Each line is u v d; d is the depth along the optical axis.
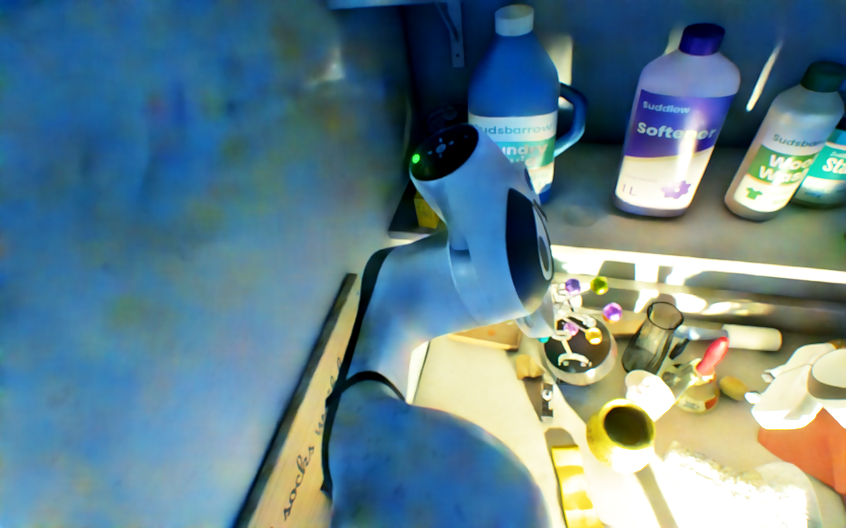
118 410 0.279
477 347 1.080
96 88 0.245
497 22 0.528
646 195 0.628
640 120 0.557
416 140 0.842
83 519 0.264
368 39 0.586
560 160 0.774
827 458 0.810
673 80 0.505
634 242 0.628
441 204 0.368
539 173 0.651
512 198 0.374
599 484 0.844
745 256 0.585
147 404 0.301
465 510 0.171
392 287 0.385
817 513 0.707
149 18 0.272
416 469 0.189
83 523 0.264
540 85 0.554
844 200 0.606
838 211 0.613
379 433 0.225
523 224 0.359
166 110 0.291
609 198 0.694
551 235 0.660
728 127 0.711
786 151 0.536
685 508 0.798
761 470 0.774
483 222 0.354
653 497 0.817
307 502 0.516
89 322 0.255
